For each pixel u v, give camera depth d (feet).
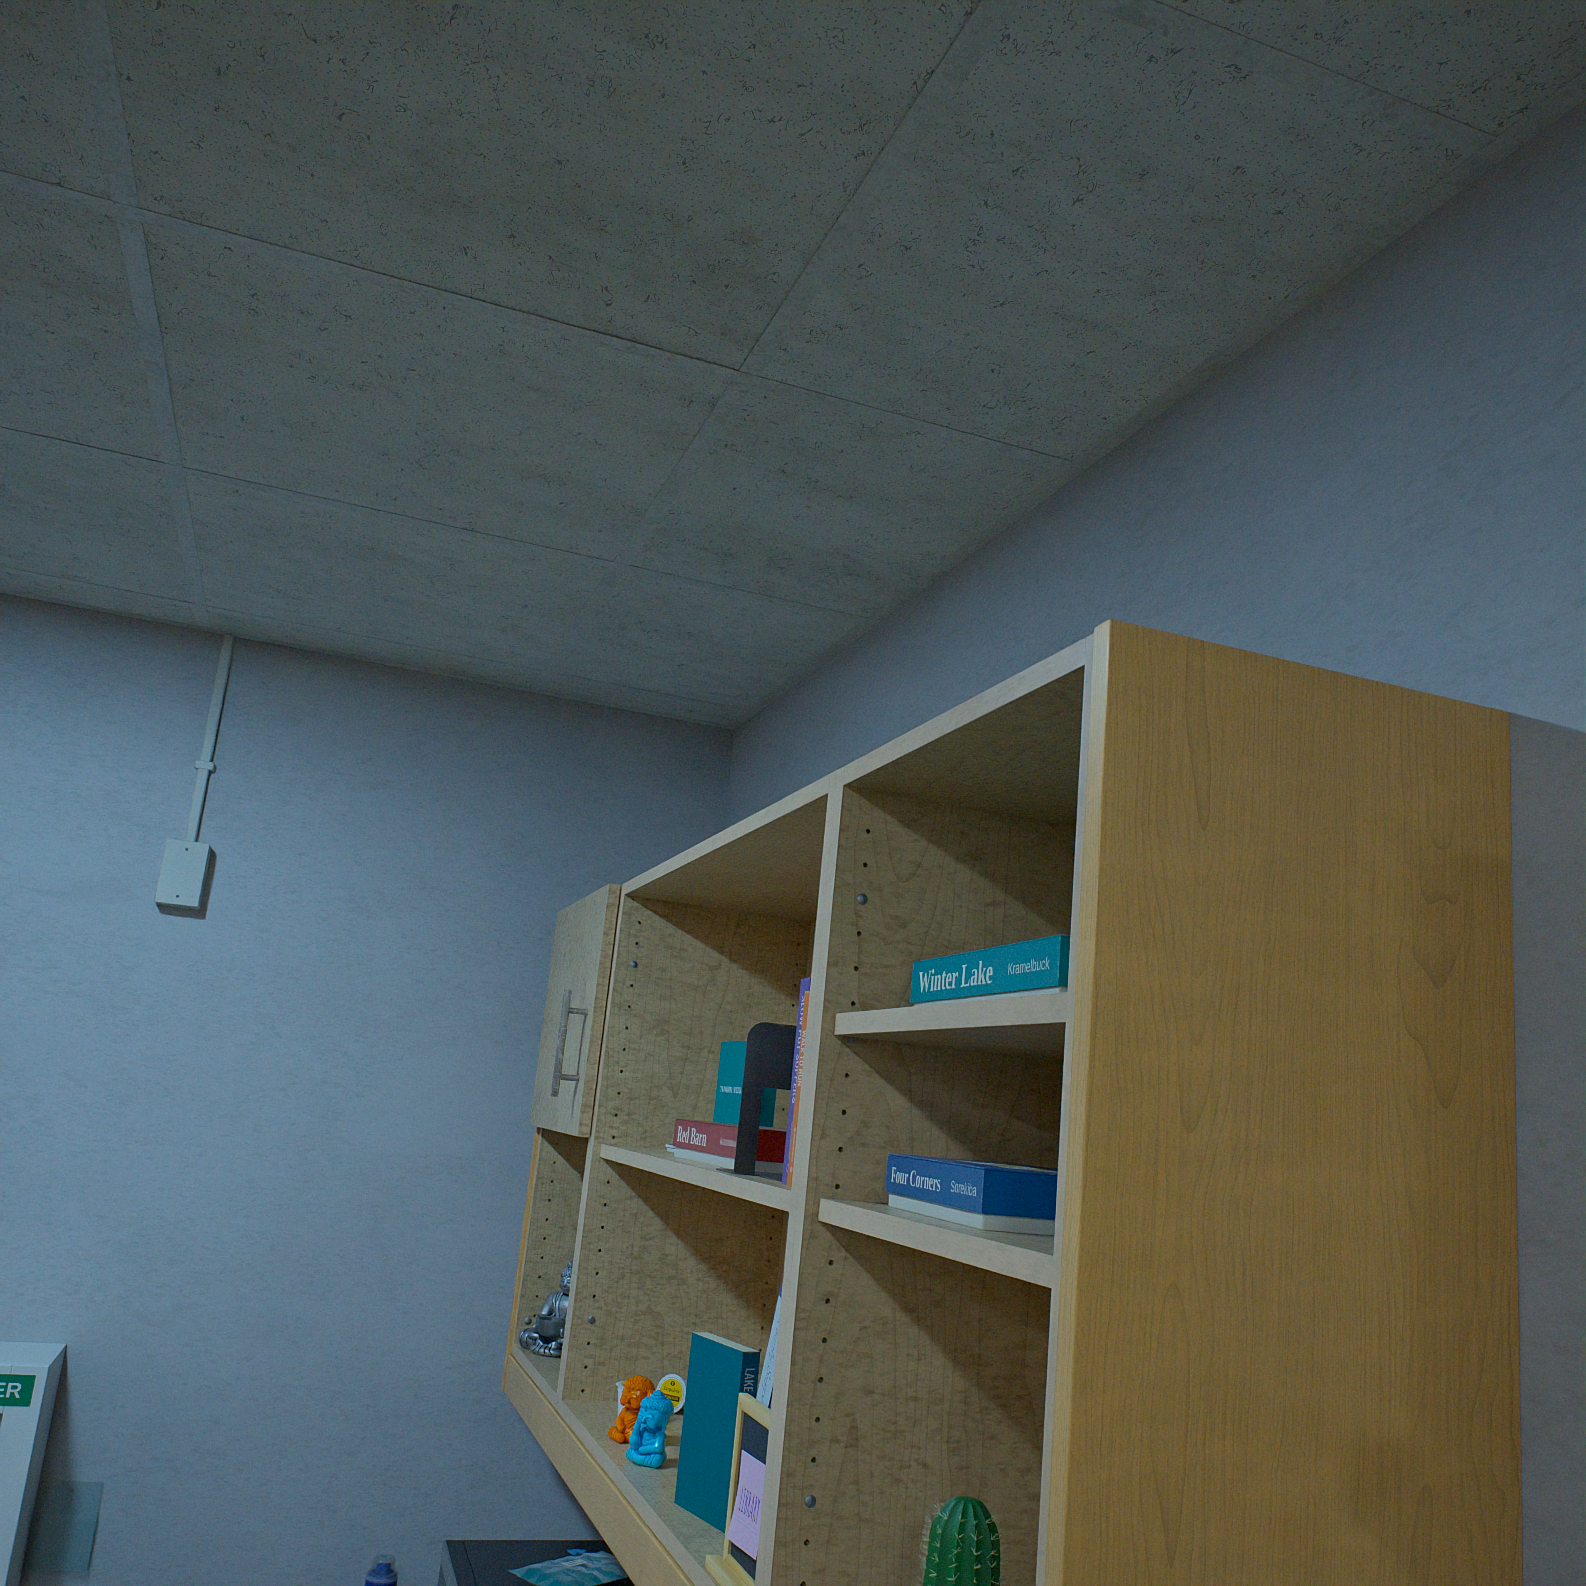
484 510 6.277
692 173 3.870
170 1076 7.959
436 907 8.620
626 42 3.413
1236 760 2.916
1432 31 3.143
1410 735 3.087
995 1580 3.284
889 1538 3.915
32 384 5.495
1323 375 4.051
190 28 3.507
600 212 4.080
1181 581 4.581
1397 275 3.816
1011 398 4.883
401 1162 8.298
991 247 4.062
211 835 8.253
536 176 3.946
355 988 8.379
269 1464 7.793
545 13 3.345
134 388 5.449
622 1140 6.795
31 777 7.982
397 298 4.641
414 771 8.717
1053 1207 3.380
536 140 3.796
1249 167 3.631
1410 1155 2.893
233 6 3.419
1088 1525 2.514
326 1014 8.298
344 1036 8.311
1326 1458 2.703
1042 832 4.473
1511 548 3.277
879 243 4.095
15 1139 7.648
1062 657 3.076
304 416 5.540
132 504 6.614
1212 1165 2.729
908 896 4.275
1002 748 3.686
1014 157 3.680
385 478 6.041
